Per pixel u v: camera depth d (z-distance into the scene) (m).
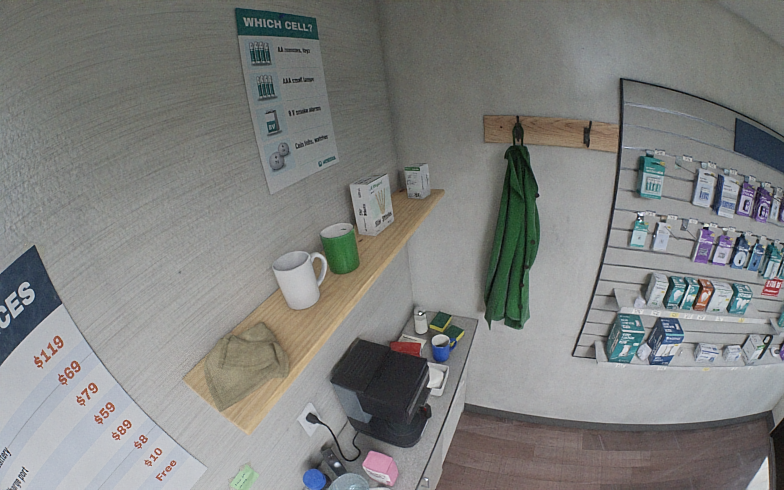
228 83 0.450
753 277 0.558
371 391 0.777
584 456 1.301
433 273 1.389
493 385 1.607
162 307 0.396
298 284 0.543
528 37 0.726
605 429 1.394
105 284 0.296
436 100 0.985
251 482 0.561
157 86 0.321
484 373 1.586
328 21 0.661
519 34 0.733
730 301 0.628
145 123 0.322
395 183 1.185
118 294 0.318
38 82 0.119
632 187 0.788
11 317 0.131
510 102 0.876
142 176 0.339
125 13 0.208
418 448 0.873
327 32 0.669
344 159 0.846
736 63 0.295
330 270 0.682
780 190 0.335
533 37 0.718
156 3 0.250
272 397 0.392
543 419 1.581
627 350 0.944
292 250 0.695
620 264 0.944
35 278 0.178
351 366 0.848
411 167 1.006
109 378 0.287
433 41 0.868
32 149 0.149
